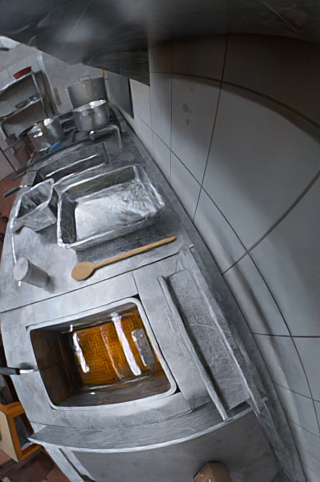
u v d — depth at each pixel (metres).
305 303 0.164
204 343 0.163
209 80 0.175
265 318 0.274
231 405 0.114
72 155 0.727
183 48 0.161
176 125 0.359
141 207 0.493
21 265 0.291
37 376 0.220
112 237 0.425
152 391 0.262
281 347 0.227
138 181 0.557
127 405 0.218
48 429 0.115
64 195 0.461
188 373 0.267
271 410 0.137
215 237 0.402
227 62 0.122
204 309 0.185
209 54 0.134
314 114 0.077
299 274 0.171
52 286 0.361
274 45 0.053
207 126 0.251
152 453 0.130
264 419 0.149
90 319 0.404
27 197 0.438
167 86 0.295
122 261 0.405
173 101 0.311
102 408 0.205
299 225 0.155
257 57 0.083
